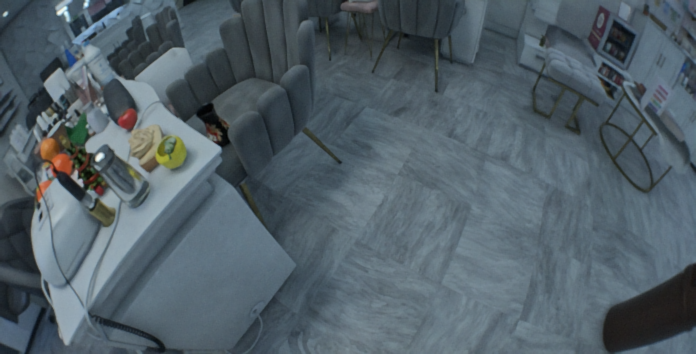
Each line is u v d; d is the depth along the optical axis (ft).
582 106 5.098
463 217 3.526
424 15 4.248
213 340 1.983
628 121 4.639
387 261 3.241
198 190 1.431
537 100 5.252
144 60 4.956
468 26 5.383
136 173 1.067
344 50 7.156
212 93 3.379
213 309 1.834
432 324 2.631
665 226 2.259
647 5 2.259
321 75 6.283
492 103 5.192
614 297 2.047
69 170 1.303
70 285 0.689
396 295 2.934
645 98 2.456
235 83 3.630
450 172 4.070
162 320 1.298
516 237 3.187
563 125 4.624
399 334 2.607
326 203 3.897
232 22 2.971
